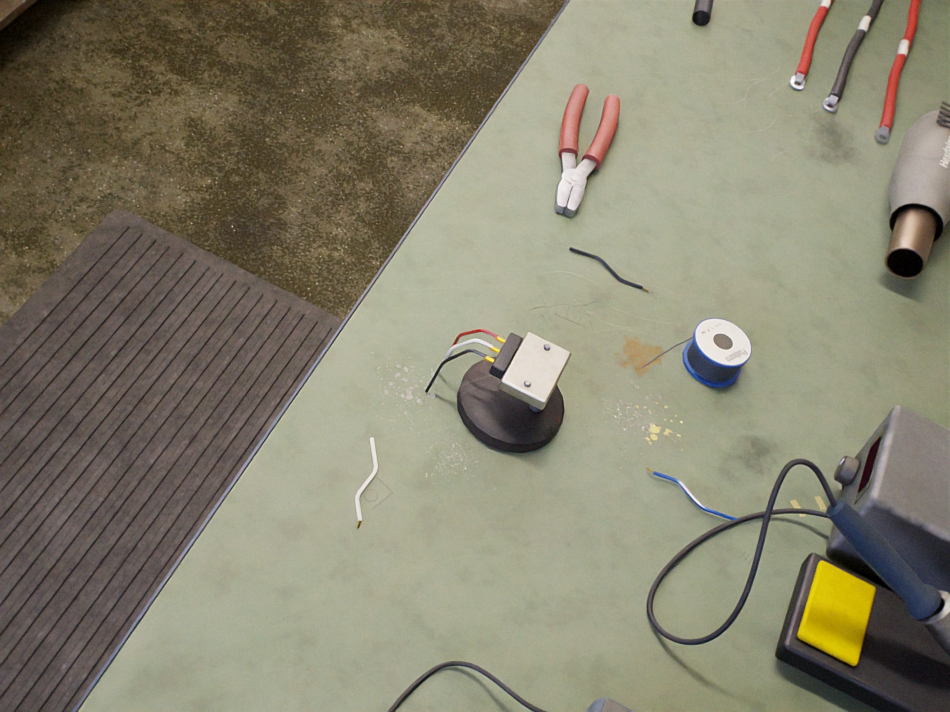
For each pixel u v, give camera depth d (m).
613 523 1.071
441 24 2.837
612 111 1.363
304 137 2.530
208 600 0.952
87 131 2.415
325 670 0.939
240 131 2.502
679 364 1.193
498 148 1.319
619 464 1.109
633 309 1.223
